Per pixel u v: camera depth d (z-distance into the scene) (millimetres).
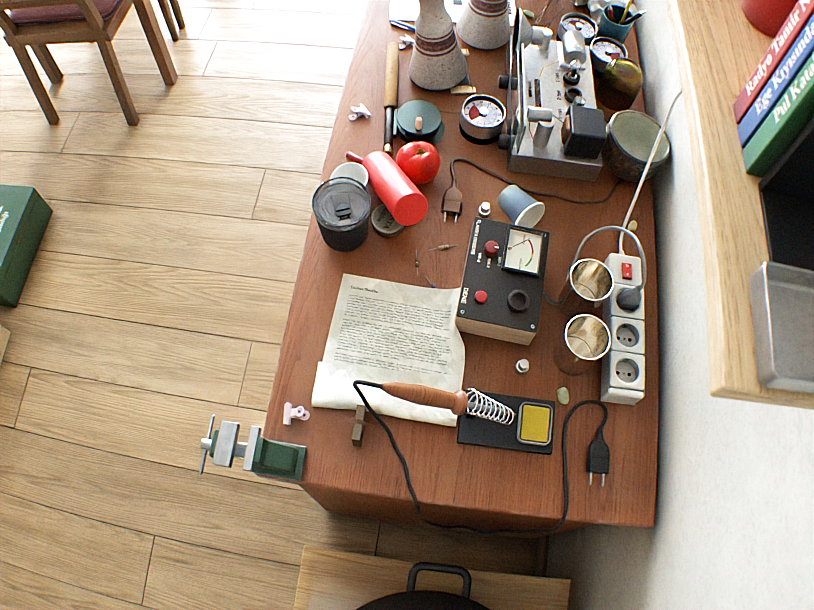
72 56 2160
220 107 2043
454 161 1054
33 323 1736
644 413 899
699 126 429
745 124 414
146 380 1679
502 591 1106
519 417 877
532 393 909
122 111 2042
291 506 1563
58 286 1783
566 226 1015
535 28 1034
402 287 968
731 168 414
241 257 1825
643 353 893
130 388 1670
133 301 1767
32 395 1652
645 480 861
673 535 789
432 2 940
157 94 2070
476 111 1053
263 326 1745
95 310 1755
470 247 929
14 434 1607
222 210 1885
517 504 849
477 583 1111
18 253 1722
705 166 415
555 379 917
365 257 987
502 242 933
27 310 1751
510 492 855
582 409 900
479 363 925
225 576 1491
